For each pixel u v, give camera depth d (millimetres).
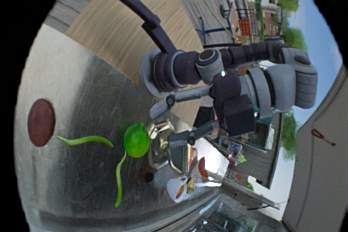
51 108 61
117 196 206
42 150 51
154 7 260
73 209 108
